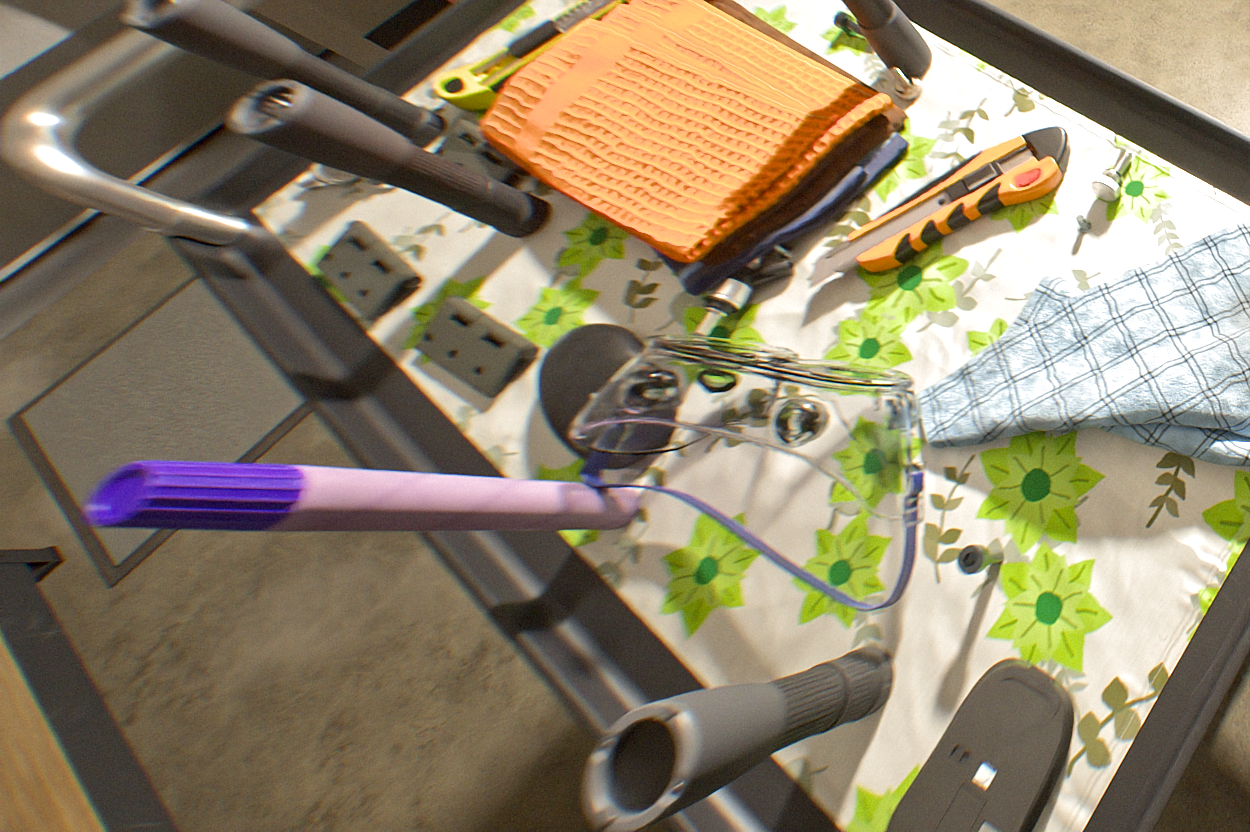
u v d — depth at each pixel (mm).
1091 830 307
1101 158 457
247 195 482
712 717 226
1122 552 354
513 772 1047
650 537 371
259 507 235
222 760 1079
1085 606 344
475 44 538
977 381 387
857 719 319
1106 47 1581
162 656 1149
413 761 1062
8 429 1344
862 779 319
